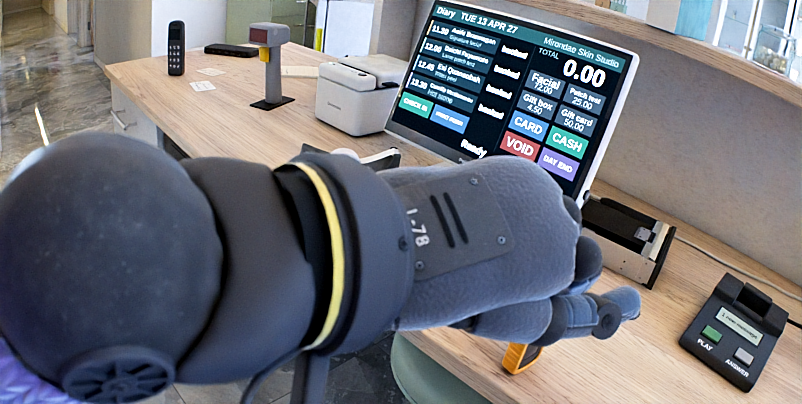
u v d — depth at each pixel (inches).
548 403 17.12
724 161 29.53
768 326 18.93
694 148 31.08
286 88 47.36
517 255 6.53
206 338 4.20
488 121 27.59
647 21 26.17
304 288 4.78
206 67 52.08
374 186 5.52
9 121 102.44
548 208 6.98
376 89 37.65
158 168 4.12
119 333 3.41
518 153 26.29
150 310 3.60
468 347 19.56
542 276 6.60
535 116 25.79
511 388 17.72
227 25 115.44
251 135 35.91
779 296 24.98
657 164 33.63
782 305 24.08
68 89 128.33
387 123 32.20
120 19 121.92
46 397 3.46
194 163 5.51
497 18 27.40
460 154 28.66
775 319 19.08
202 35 112.90
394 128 31.82
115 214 3.51
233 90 45.24
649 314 22.57
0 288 3.05
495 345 19.81
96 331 3.29
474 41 28.26
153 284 3.63
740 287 21.48
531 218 6.81
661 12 25.27
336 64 38.21
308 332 5.37
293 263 4.83
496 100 27.31
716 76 28.31
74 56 166.29
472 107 28.21
